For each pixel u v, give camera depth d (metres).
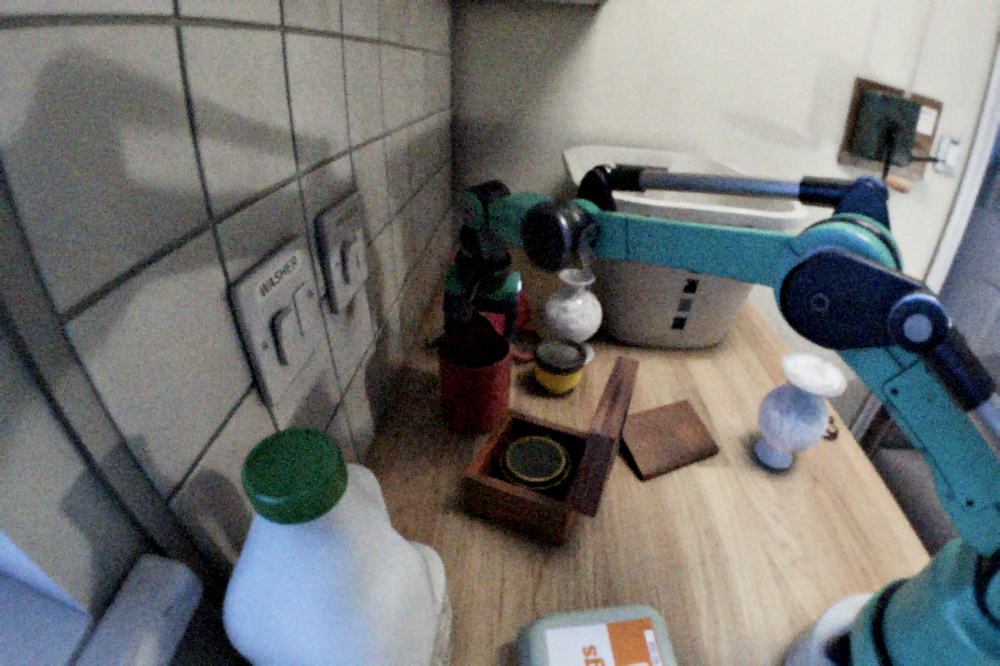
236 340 0.235
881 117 0.721
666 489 0.442
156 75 0.149
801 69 0.758
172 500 0.179
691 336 0.649
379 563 0.173
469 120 0.875
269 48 0.231
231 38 0.194
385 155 0.484
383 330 0.521
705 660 0.287
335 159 0.355
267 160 0.251
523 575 0.361
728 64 0.774
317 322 0.324
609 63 0.798
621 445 0.486
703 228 0.262
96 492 0.140
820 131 0.820
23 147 0.096
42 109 0.100
